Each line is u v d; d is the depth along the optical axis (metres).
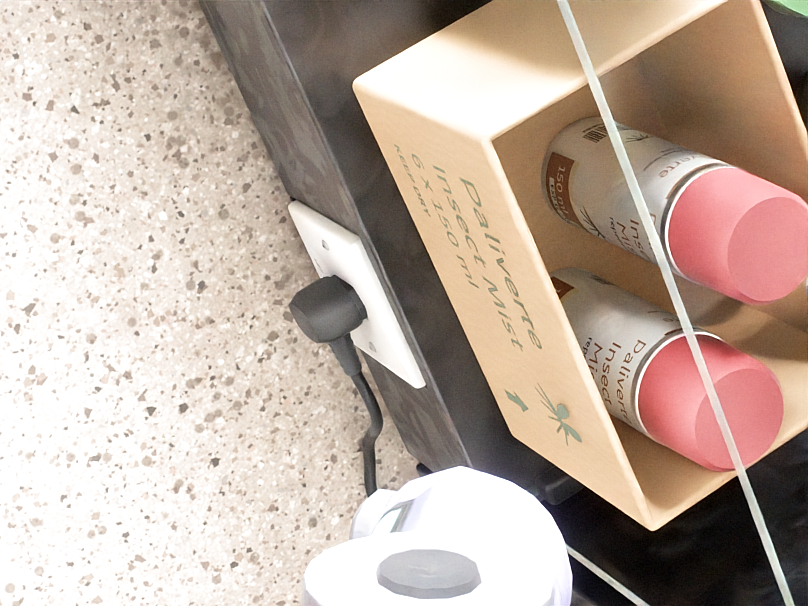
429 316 0.959
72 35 0.975
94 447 1.037
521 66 0.844
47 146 0.985
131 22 0.986
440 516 0.108
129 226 1.014
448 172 0.855
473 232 0.870
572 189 0.932
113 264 1.015
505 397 0.967
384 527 0.110
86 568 1.053
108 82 0.989
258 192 1.037
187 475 1.063
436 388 0.971
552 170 0.948
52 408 1.022
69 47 0.976
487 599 0.098
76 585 1.054
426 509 0.110
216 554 1.083
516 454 1.000
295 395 1.077
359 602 0.097
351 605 0.097
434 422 1.013
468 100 0.834
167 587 1.076
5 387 1.009
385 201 0.934
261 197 1.039
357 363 1.014
